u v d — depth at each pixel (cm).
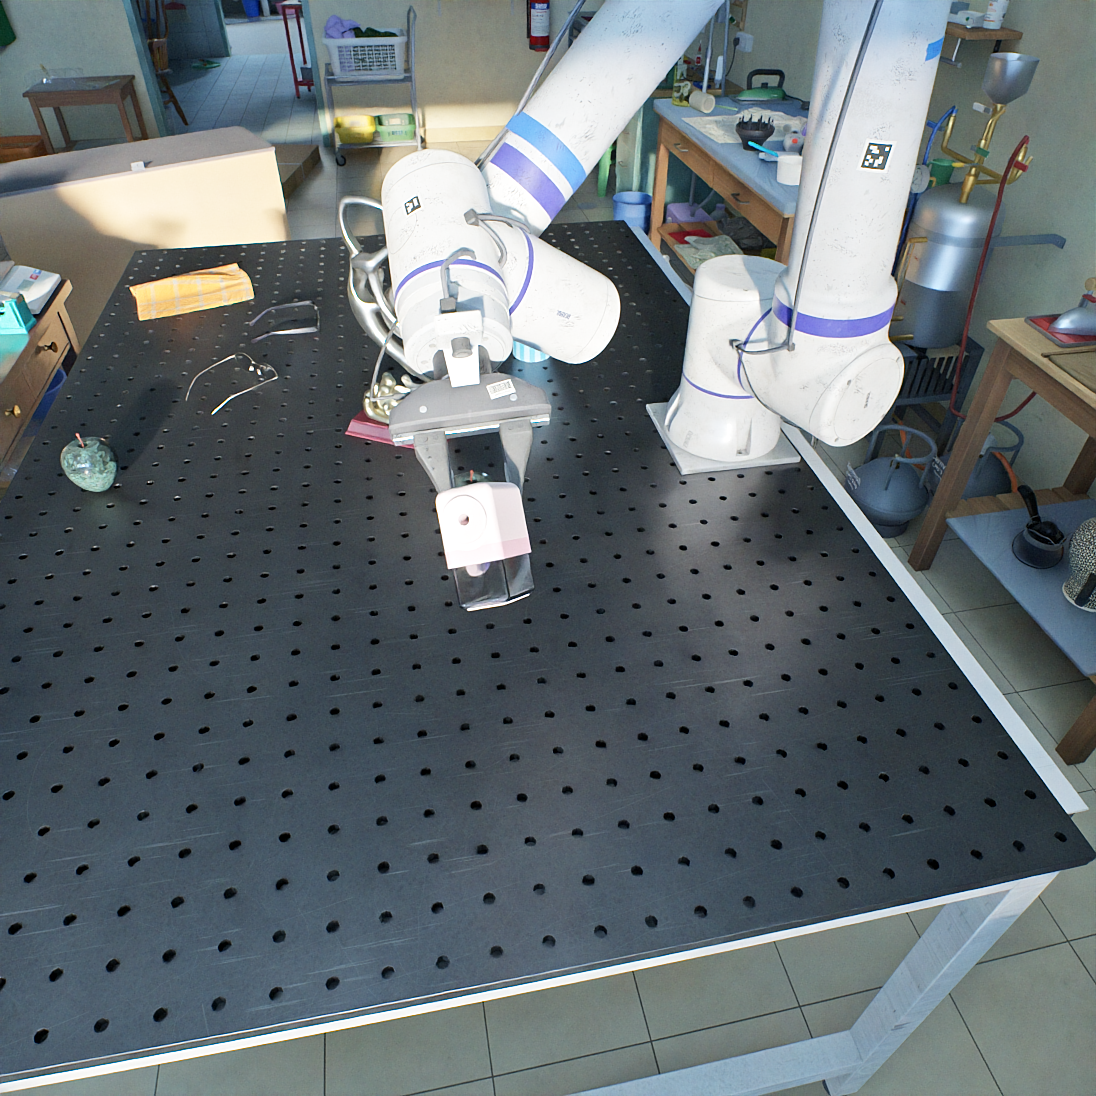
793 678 98.4
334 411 144.3
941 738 91.8
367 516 121.8
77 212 277.6
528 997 152.7
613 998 152.7
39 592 108.5
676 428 133.4
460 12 556.1
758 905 76.9
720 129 327.4
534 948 73.7
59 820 82.8
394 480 128.6
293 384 151.5
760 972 156.5
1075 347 186.7
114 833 81.9
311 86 755.3
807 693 96.6
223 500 124.3
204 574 111.5
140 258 198.4
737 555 115.6
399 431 64.7
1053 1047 146.2
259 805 84.6
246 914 75.8
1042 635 225.5
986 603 235.1
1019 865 80.1
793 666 99.8
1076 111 225.7
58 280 229.1
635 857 80.6
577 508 123.5
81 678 97.2
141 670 98.3
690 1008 151.4
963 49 266.1
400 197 69.7
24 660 99.3
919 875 79.3
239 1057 144.2
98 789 85.7
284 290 184.0
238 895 77.2
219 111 679.9
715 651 101.6
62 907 75.9
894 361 107.6
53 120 548.7
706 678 98.3
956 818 84.1
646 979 155.4
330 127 587.2
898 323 260.0
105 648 101.0
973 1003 152.1
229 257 199.0
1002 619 230.2
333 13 541.7
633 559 114.7
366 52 521.5
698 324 122.4
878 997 118.0
